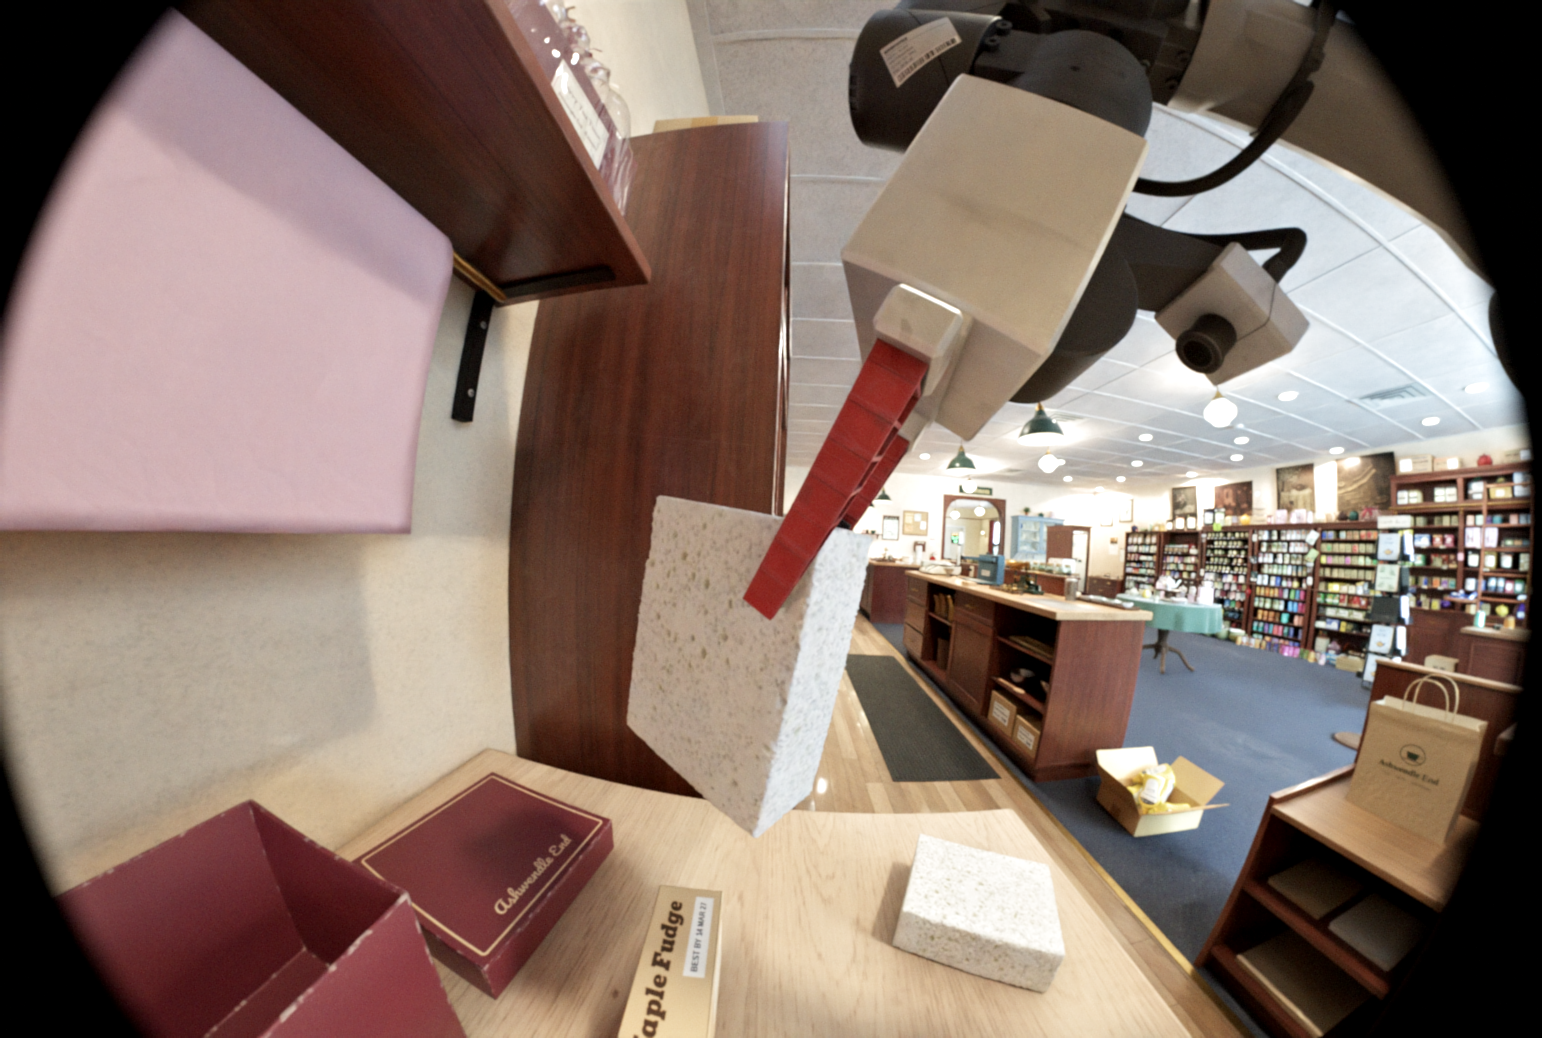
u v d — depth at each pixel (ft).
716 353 1.326
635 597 1.361
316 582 0.652
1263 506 11.208
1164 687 7.902
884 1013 0.461
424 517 0.997
